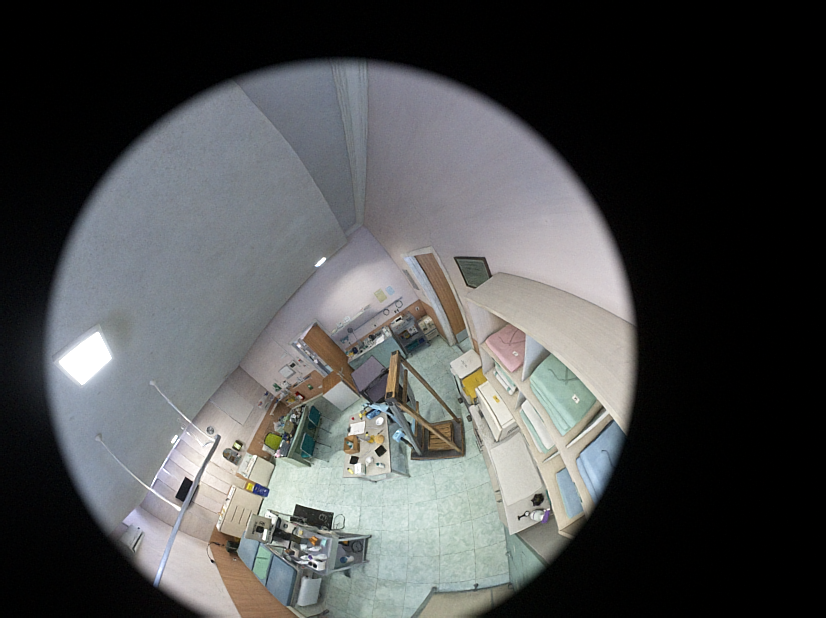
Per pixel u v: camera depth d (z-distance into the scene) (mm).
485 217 297
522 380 362
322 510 1829
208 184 139
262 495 2733
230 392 4369
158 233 128
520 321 272
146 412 488
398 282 3008
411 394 1412
